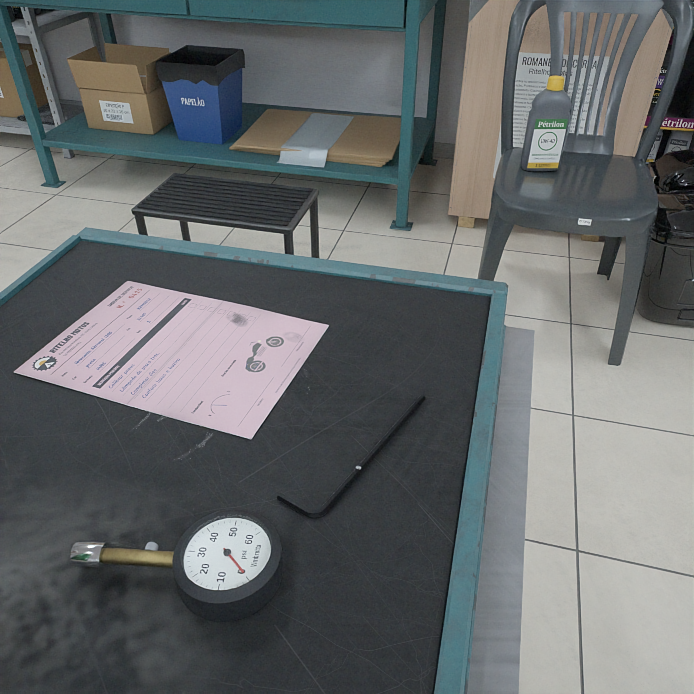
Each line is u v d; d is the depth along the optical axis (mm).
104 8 2227
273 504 414
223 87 2486
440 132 2917
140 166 2912
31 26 2645
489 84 2119
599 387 1719
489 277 1754
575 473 1486
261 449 452
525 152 1748
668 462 1512
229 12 2127
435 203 2606
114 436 462
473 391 499
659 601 1237
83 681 328
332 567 378
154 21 2955
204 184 1650
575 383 1732
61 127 2740
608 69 1798
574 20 1771
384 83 2853
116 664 335
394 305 593
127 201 2627
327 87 2928
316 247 1718
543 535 1352
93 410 484
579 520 1382
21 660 337
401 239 2370
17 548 390
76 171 2865
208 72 2399
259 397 492
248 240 2367
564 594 1247
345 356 534
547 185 1705
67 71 3214
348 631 347
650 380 1741
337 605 359
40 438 461
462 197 2372
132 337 552
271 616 354
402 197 2360
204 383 505
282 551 386
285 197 1589
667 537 1350
